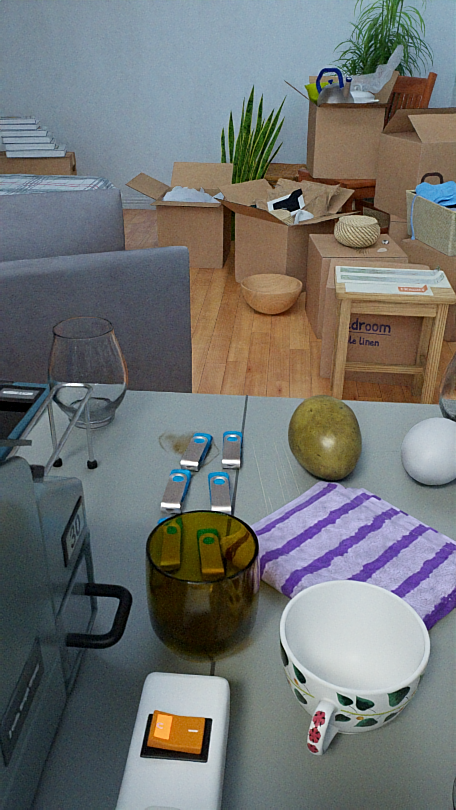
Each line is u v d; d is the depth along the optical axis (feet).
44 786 1.338
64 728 1.449
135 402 2.705
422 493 2.195
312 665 1.541
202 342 9.456
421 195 9.657
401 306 6.955
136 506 2.122
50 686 1.347
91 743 1.419
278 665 1.599
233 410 2.656
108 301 4.945
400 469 2.313
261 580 1.815
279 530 1.941
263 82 14.794
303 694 1.354
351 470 2.169
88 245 6.631
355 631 1.565
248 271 11.374
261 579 1.807
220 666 1.595
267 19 14.221
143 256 4.921
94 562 1.899
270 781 1.352
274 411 2.653
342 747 1.417
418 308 6.945
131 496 2.166
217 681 1.407
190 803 1.185
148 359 5.272
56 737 1.430
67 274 4.763
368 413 2.646
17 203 6.383
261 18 14.221
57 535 1.348
